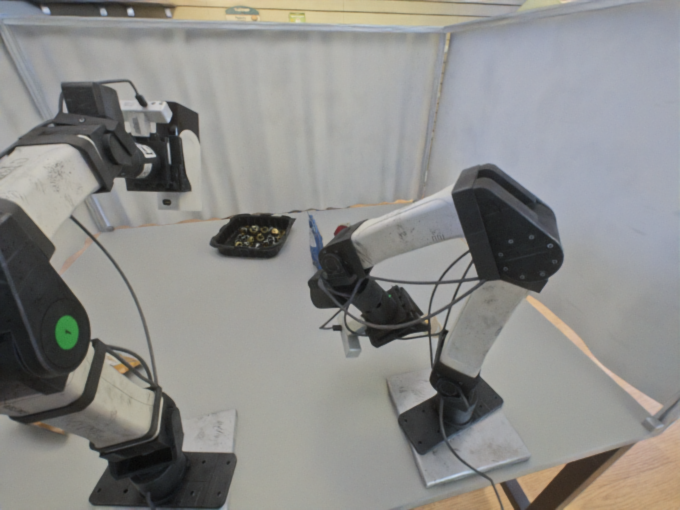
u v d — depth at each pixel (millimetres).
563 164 698
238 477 477
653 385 580
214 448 496
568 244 722
